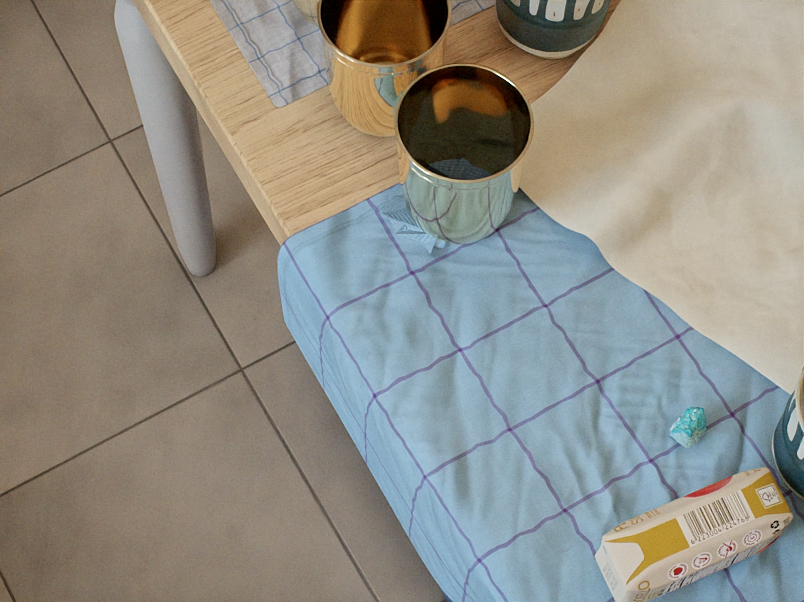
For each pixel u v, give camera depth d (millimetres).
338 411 1098
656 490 965
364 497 1746
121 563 1711
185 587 1701
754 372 997
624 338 1005
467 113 1008
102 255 1861
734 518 908
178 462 1759
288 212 1039
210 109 1072
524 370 995
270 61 1085
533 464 970
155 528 1728
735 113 1028
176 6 1104
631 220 1016
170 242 1869
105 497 1741
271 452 1766
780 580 940
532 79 1083
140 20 1386
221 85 1078
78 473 1752
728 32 1059
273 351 1815
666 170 1020
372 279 1019
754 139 1037
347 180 1049
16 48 1977
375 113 1020
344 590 1703
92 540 1721
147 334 1821
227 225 1879
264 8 1103
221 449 1766
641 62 1072
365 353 998
